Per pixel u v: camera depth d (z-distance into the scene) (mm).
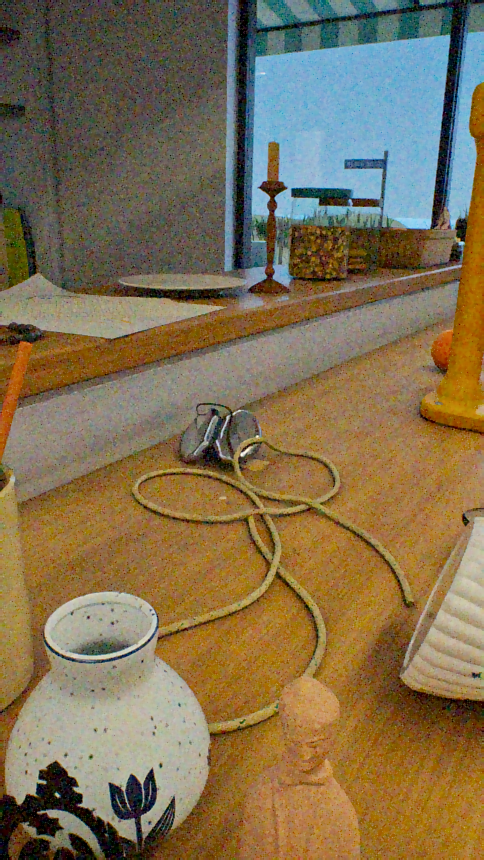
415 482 632
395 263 1291
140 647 233
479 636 300
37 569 465
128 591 441
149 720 239
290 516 555
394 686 357
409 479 639
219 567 473
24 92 3750
